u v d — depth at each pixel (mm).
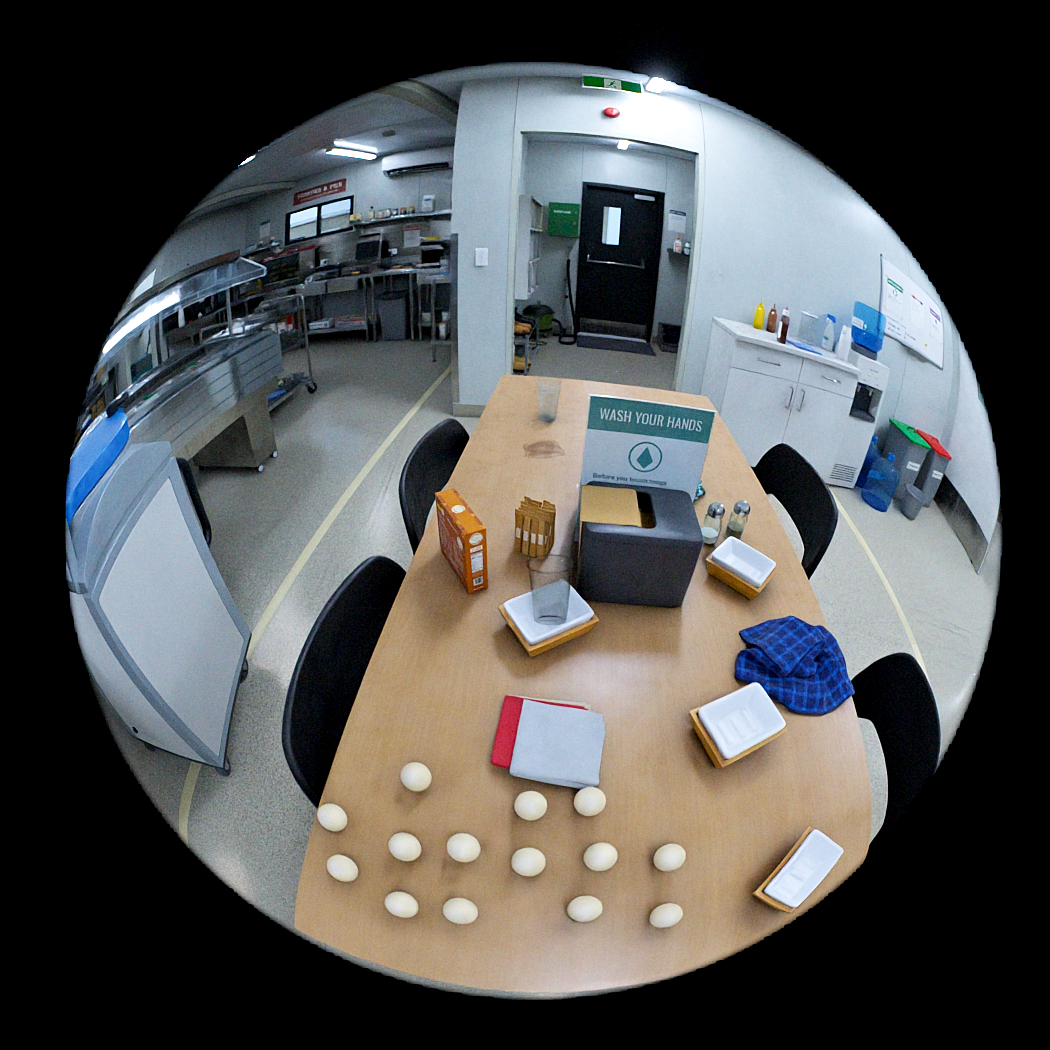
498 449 1172
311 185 4024
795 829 409
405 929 315
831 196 1626
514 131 1811
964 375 1814
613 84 1333
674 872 392
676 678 634
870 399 2302
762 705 545
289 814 968
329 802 445
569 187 4136
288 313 2856
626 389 1601
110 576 589
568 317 5221
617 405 704
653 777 505
